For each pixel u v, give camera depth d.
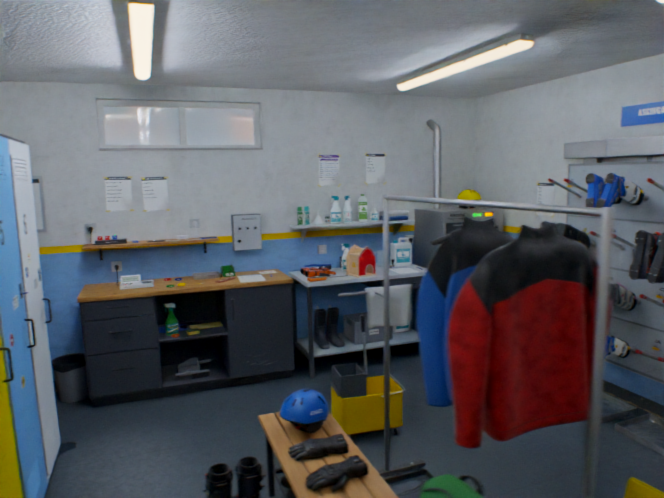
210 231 4.590
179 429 3.609
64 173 4.106
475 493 1.308
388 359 2.884
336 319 4.792
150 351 4.011
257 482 2.497
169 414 3.846
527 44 2.925
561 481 2.887
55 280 4.181
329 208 4.972
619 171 3.724
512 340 1.637
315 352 4.577
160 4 2.309
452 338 1.641
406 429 3.556
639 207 3.588
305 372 4.652
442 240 1.927
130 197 4.311
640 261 3.181
